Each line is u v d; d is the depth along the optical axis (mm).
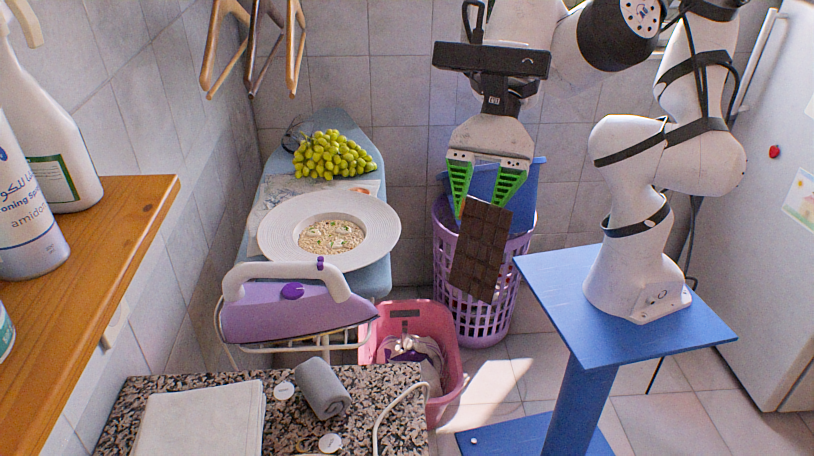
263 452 731
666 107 945
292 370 846
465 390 1879
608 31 614
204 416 744
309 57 1692
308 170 1351
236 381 827
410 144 1906
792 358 1627
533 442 1702
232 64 1092
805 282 1568
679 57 906
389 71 1739
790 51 1593
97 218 504
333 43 1671
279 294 936
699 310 1085
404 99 1801
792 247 1613
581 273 1174
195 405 759
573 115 1886
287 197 1297
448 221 2021
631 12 608
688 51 899
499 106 636
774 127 1668
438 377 1729
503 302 2074
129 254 462
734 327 1891
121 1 864
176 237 1068
